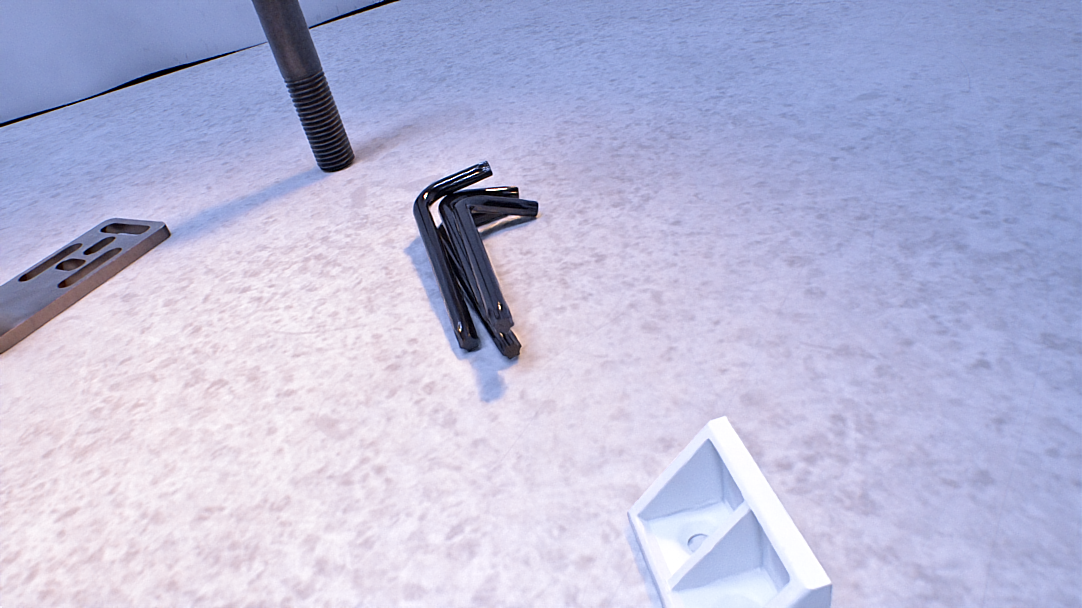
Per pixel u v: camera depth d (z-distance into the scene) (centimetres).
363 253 29.6
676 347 21.3
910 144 28.3
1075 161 25.2
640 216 27.8
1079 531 14.5
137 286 31.0
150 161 44.2
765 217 26.0
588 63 43.5
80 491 21.1
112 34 61.0
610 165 31.8
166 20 62.1
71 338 28.5
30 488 21.6
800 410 18.4
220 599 17.1
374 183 35.1
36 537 19.9
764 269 23.5
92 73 60.6
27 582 18.7
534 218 29.2
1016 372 18.1
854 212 25.2
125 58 62.2
